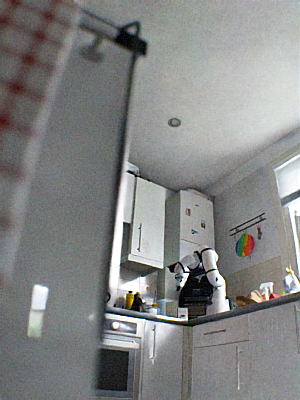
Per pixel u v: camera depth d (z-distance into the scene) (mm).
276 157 2837
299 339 1429
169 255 2944
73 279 266
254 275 2637
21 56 249
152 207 2852
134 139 2856
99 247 291
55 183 293
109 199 318
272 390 1477
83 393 229
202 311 2739
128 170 2947
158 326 2084
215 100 2421
